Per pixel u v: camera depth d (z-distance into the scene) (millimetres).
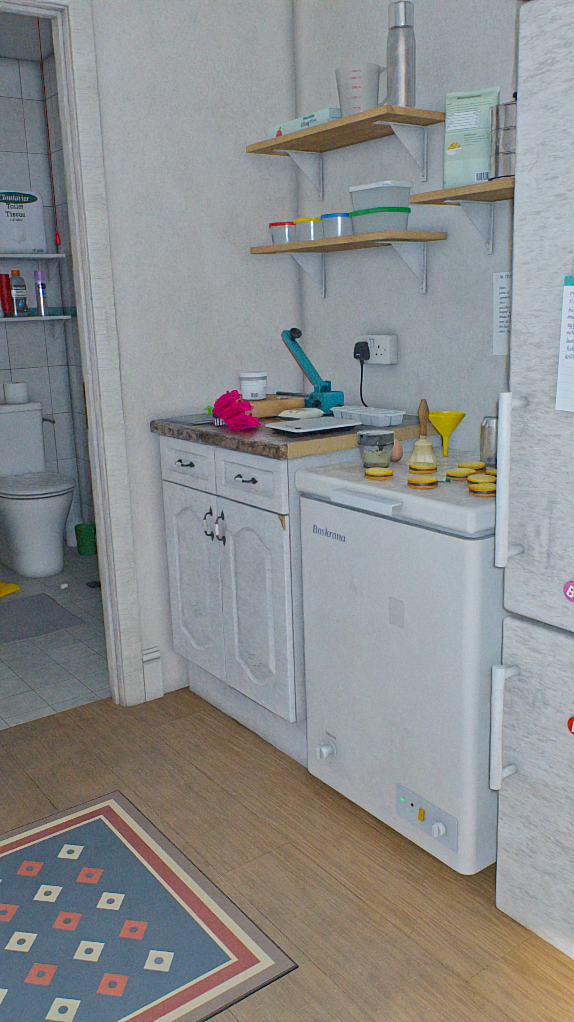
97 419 2584
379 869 1950
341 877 1927
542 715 1554
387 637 1935
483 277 2282
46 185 4426
